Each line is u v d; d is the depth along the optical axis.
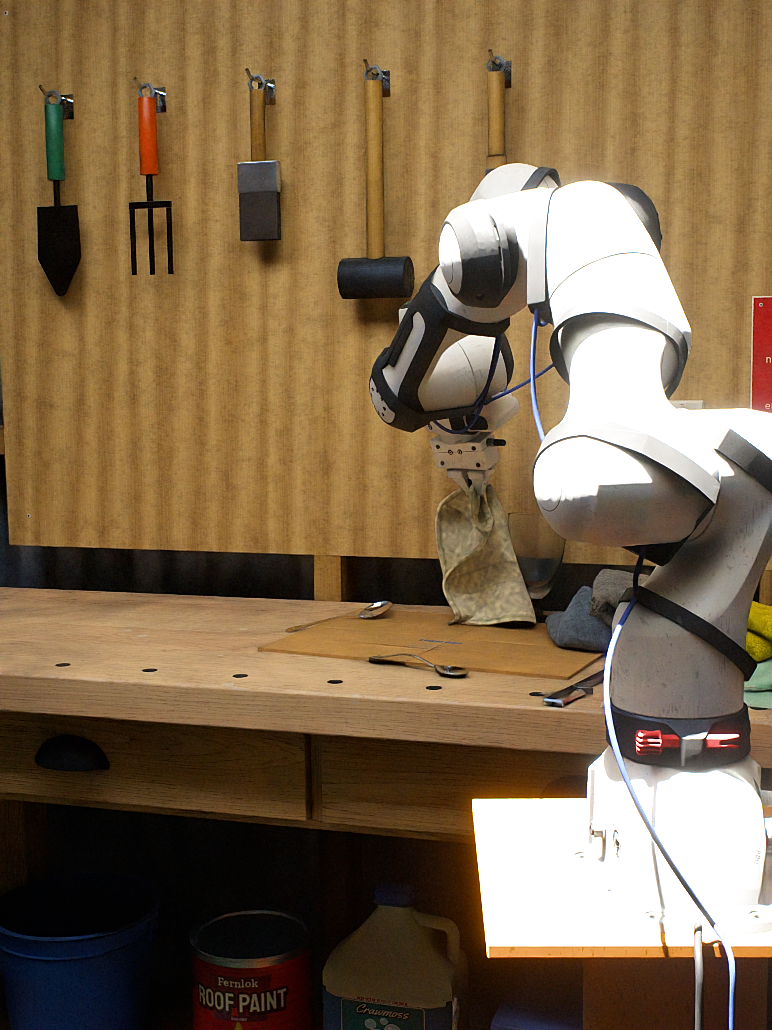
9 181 2.248
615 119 1.952
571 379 1.206
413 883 2.281
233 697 1.621
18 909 2.109
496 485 2.066
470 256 1.322
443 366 1.706
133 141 2.175
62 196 2.223
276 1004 1.945
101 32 2.169
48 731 1.767
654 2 1.918
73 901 2.163
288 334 2.136
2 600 2.207
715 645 1.133
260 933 2.018
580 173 1.975
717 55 1.902
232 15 2.102
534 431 2.039
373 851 2.300
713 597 1.139
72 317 2.243
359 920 2.285
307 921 2.048
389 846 2.286
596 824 1.179
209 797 1.709
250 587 2.311
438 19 2.010
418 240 2.057
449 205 2.037
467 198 2.028
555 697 1.542
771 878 1.143
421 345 1.598
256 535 2.192
